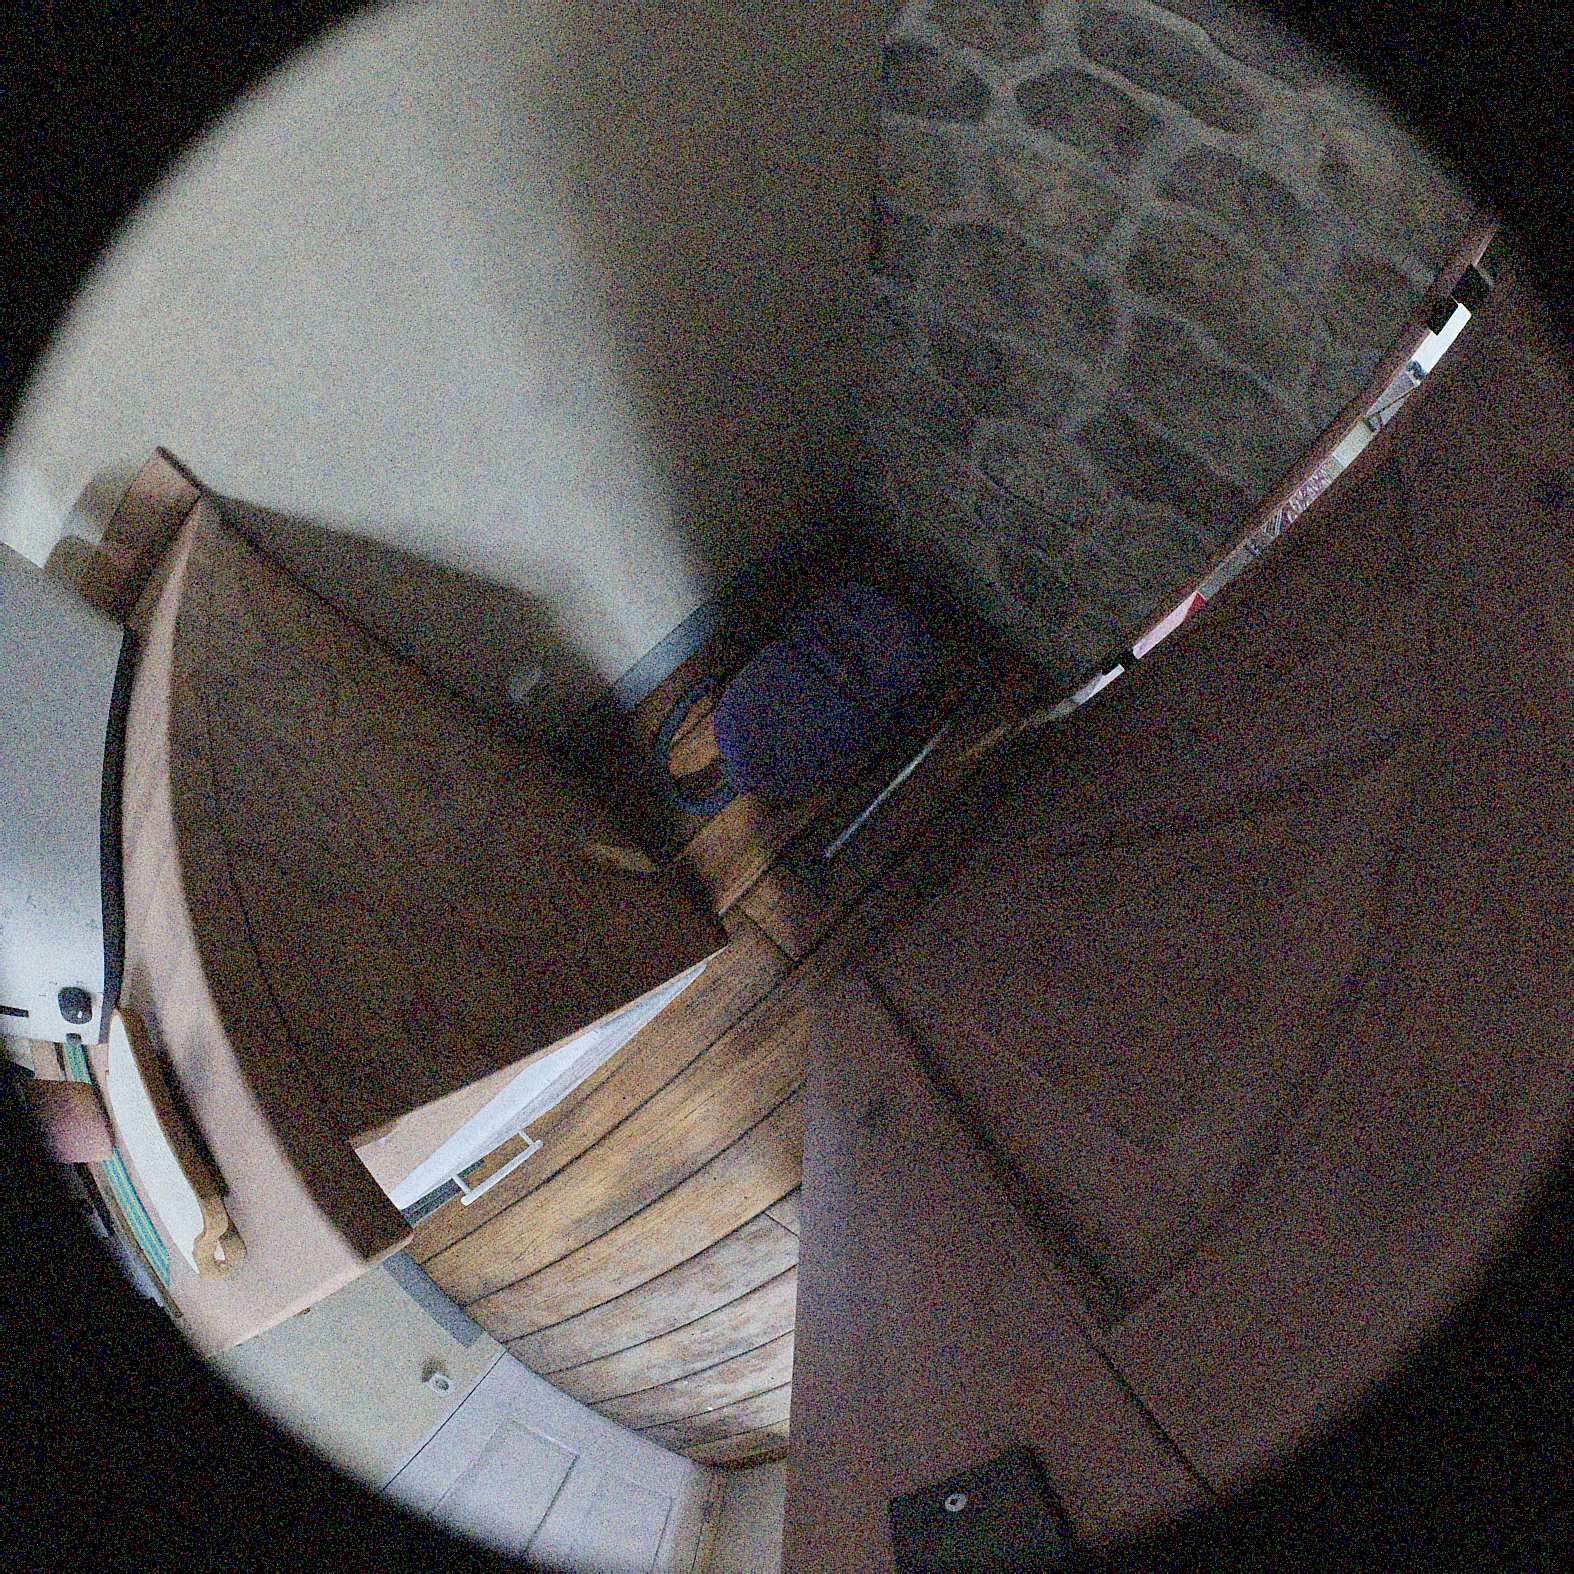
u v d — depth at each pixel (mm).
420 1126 241
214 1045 54
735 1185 718
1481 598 62
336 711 262
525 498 480
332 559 319
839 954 863
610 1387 450
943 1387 50
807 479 894
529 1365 443
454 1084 146
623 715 989
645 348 438
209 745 114
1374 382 170
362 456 280
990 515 810
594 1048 405
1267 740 205
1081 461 584
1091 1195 100
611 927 473
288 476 224
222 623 156
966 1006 313
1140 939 202
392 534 366
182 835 79
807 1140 285
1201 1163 77
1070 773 615
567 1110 755
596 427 481
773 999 839
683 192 285
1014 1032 231
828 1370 74
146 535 108
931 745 938
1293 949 106
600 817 820
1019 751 973
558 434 449
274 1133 52
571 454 485
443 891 259
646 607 824
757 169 298
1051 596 846
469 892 288
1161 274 283
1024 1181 130
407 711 391
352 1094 95
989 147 260
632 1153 733
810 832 930
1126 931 220
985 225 370
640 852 874
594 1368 478
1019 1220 105
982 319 502
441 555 437
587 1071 607
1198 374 348
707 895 896
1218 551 499
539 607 625
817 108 241
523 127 129
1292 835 144
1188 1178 76
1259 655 288
